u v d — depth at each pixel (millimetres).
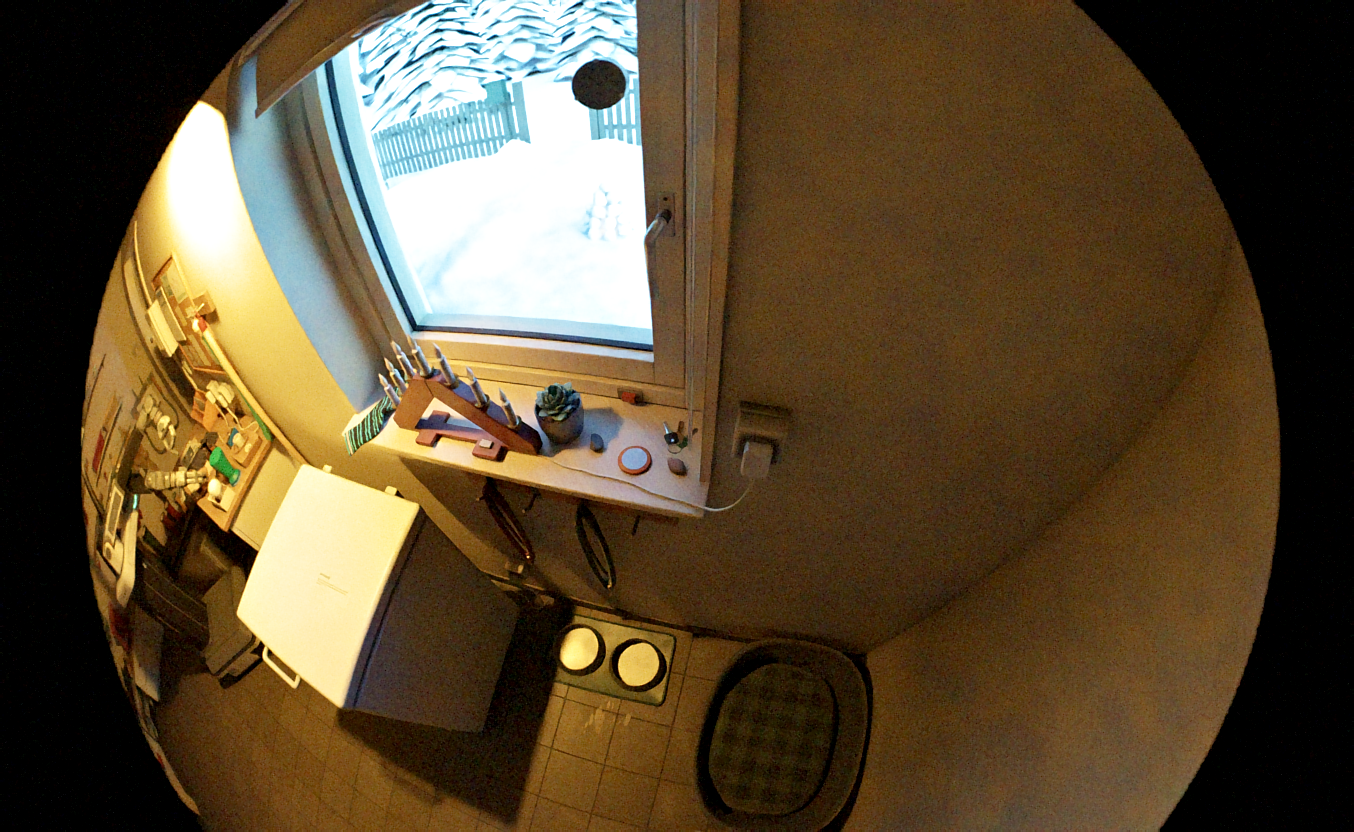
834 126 271
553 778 1264
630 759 1320
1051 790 351
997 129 215
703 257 546
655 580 1200
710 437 620
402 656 884
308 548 849
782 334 465
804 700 1361
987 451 518
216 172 277
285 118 334
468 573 1190
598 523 973
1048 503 564
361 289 693
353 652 719
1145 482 364
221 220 378
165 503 1421
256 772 956
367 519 903
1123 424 386
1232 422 161
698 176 452
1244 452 132
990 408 459
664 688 1467
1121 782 204
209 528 1713
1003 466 531
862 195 315
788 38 216
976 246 313
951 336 401
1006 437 487
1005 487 565
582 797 1229
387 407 798
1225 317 145
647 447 756
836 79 236
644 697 1448
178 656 1134
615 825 1173
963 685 767
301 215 500
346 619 759
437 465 943
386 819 1055
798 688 1381
